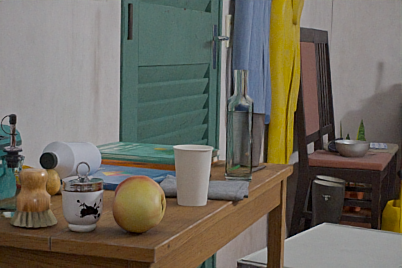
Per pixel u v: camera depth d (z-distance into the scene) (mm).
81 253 1151
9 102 1693
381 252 2351
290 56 3761
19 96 1729
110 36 2140
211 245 1419
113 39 2158
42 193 1220
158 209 1173
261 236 3829
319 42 4582
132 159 1818
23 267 1204
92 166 1575
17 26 1706
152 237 1174
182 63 2675
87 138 2045
